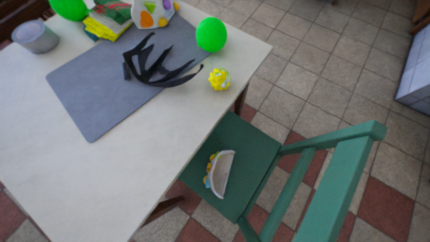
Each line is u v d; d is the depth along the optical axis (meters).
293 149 0.601
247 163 0.705
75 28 0.597
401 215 1.016
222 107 0.473
